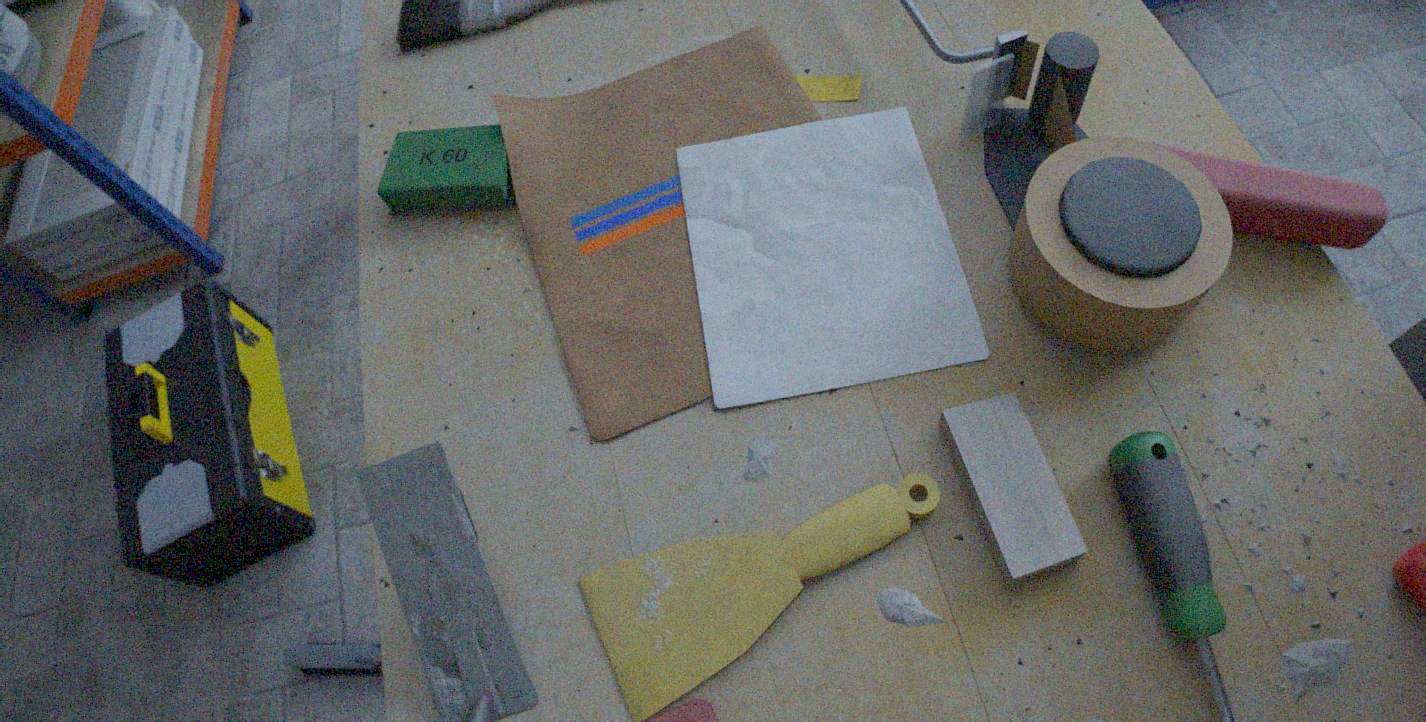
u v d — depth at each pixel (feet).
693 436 1.448
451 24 1.971
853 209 1.604
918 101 1.725
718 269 1.581
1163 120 1.629
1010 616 1.244
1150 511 1.197
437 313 1.636
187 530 3.665
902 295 1.506
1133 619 1.214
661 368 1.507
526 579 1.368
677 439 1.449
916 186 1.614
